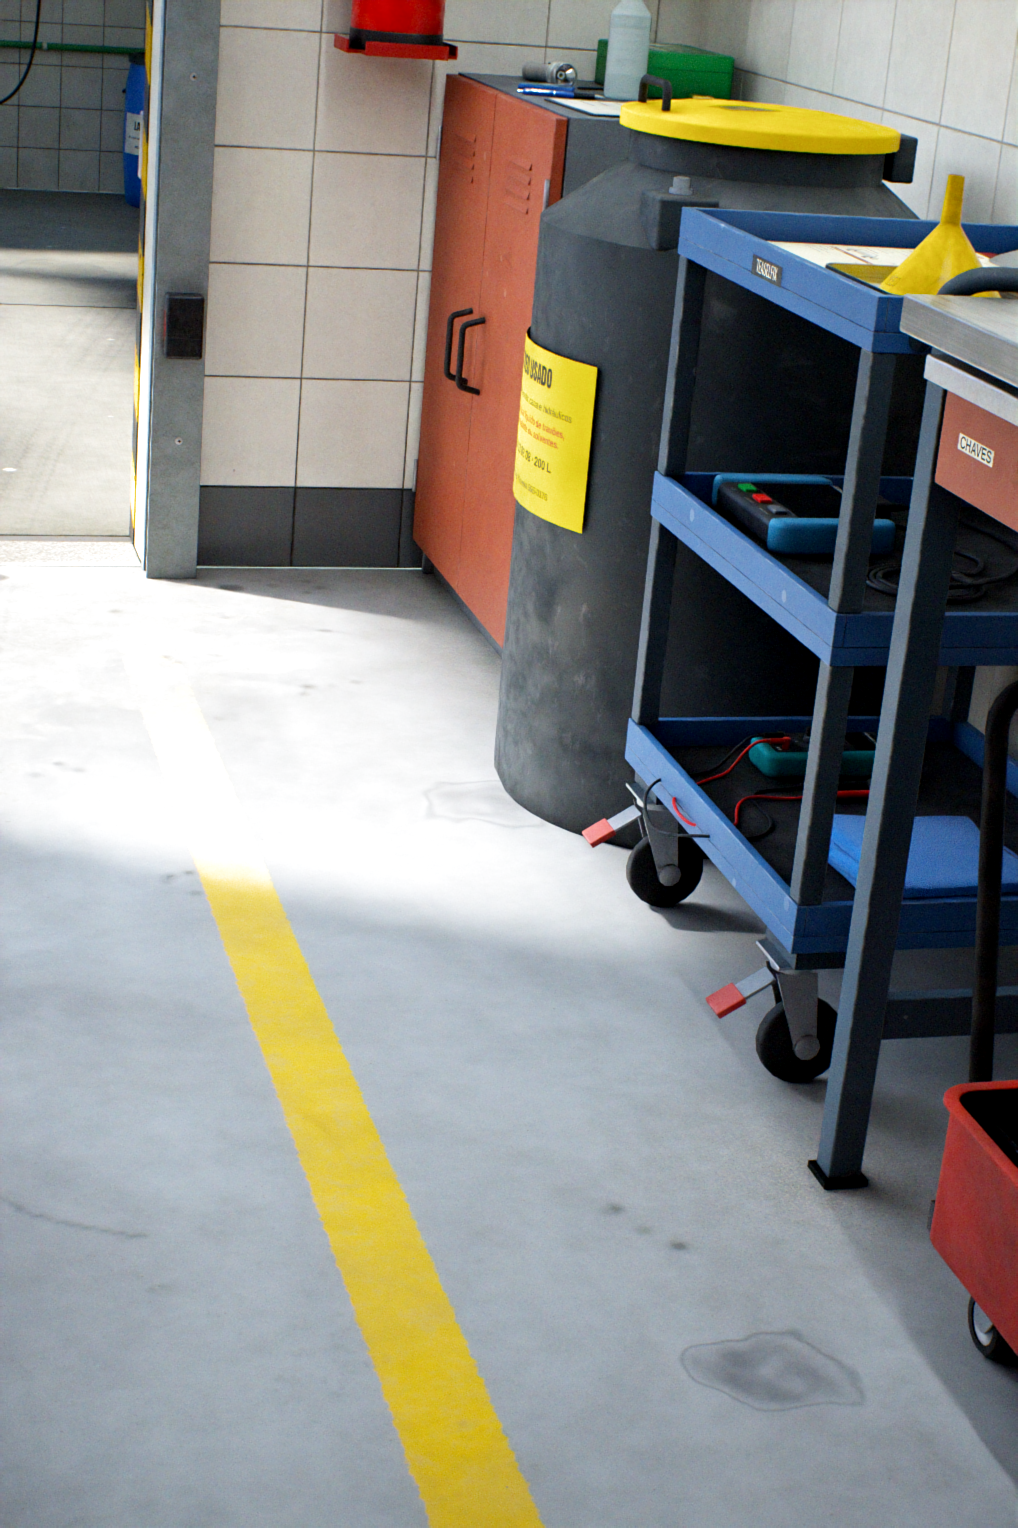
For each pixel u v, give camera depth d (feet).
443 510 13.874
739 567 8.824
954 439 7.100
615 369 10.159
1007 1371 7.134
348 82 13.657
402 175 13.921
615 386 10.178
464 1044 8.849
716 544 9.051
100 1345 6.879
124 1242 7.400
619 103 12.493
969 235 9.673
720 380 9.991
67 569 14.148
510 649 11.093
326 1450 6.511
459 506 13.519
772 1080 8.781
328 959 9.435
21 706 11.866
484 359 12.965
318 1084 8.466
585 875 10.448
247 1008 8.976
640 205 10.126
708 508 9.201
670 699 10.472
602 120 11.703
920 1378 7.064
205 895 9.912
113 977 9.125
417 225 14.046
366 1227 7.603
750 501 9.346
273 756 11.503
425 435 14.274
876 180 10.363
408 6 13.029
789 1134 8.407
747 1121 8.471
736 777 9.836
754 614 10.328
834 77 12.203
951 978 9.752
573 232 10.209
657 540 9.728
